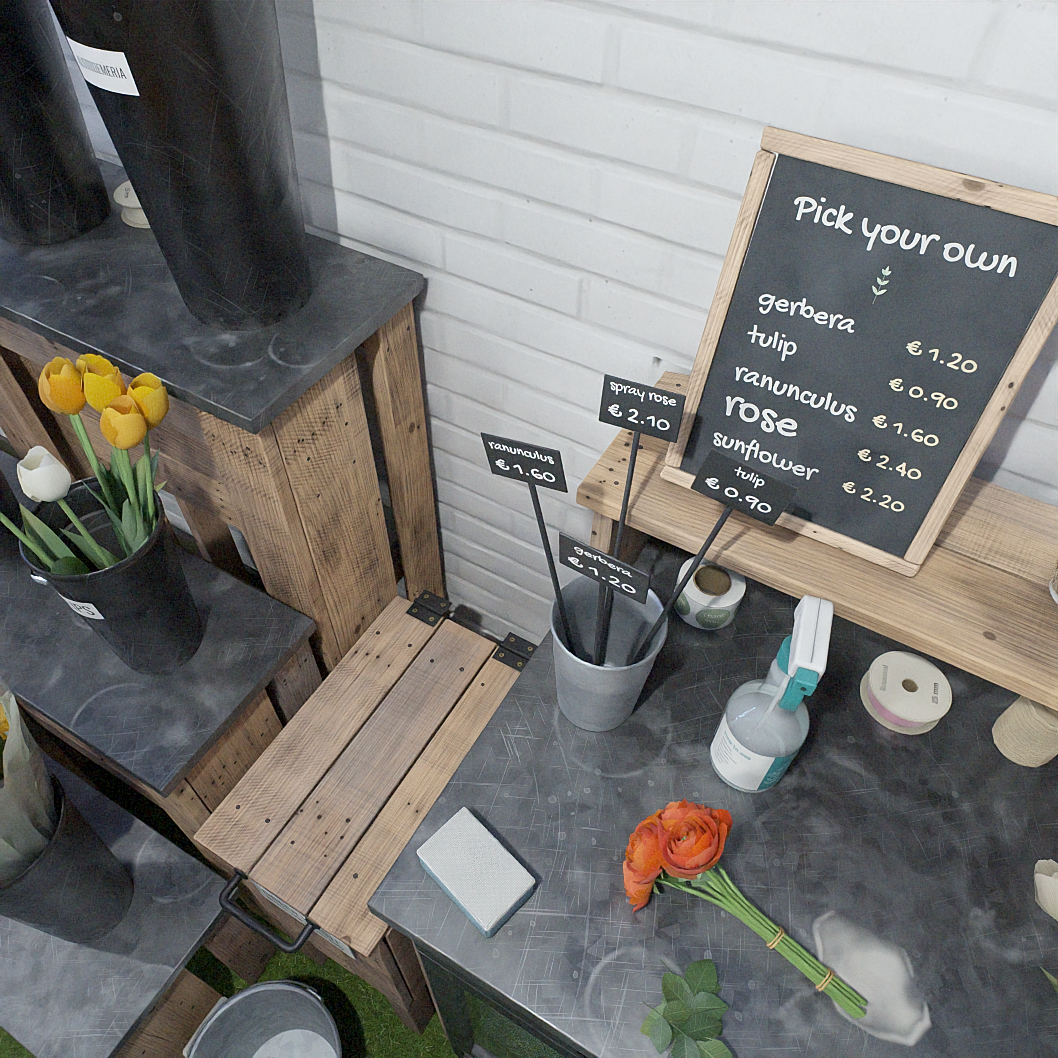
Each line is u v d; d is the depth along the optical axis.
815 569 0.725
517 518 1.276
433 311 1.062
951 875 0.768
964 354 0.616
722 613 0.914
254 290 0.885
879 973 0.713
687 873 0.674
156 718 1.011
